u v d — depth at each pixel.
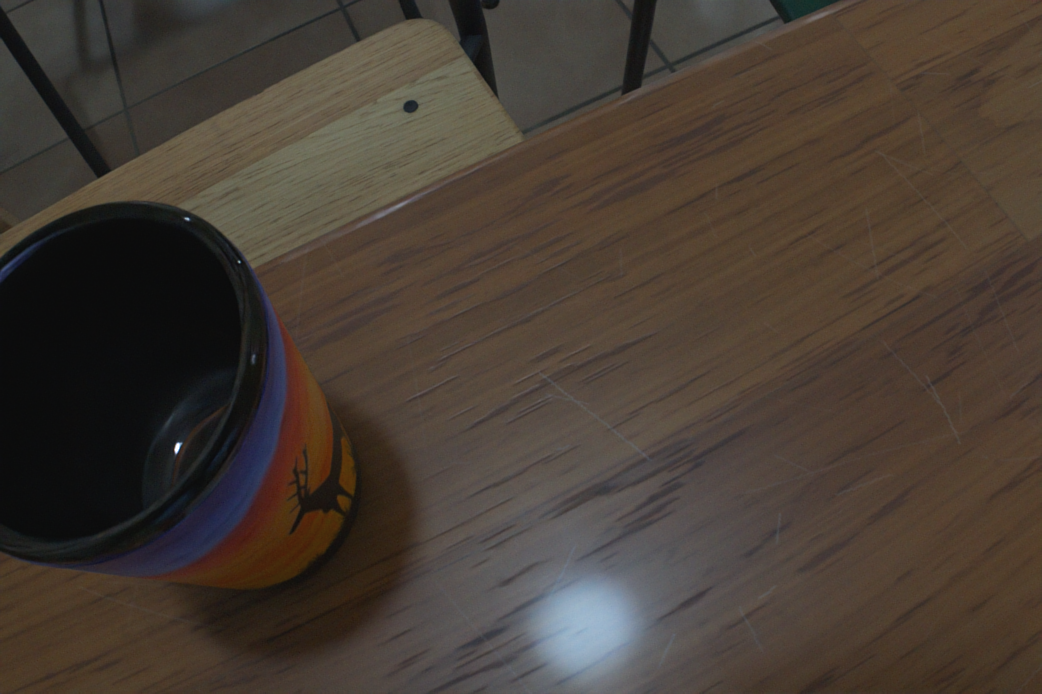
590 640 0.140
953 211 0.177
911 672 0.135
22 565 0.145
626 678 0.137
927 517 0.148
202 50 1.207
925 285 0.170
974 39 0.200
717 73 0.196
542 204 0.180
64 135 1.142
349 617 0.142
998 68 0.195
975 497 0.149
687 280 0.171
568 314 0.169
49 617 0.140
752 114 0.190
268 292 0.172
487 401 0.160
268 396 0.102
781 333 0.166
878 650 0.137
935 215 0.177
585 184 0.183
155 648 0.138
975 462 0.152
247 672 0.137
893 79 0.194
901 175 0.182
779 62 0.197
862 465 0.153
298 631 0.140
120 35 1.230
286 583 0.139
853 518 0.148
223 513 0.100
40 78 0.958
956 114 0.189
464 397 0.161
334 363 0.165
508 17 1.213
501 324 0.168
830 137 0.187
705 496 0.151
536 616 0.142
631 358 0.164
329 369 0.164
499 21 1.210
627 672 0.137
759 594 0.143
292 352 0.116
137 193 0.540
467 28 0.610
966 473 0.151
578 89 1.148
